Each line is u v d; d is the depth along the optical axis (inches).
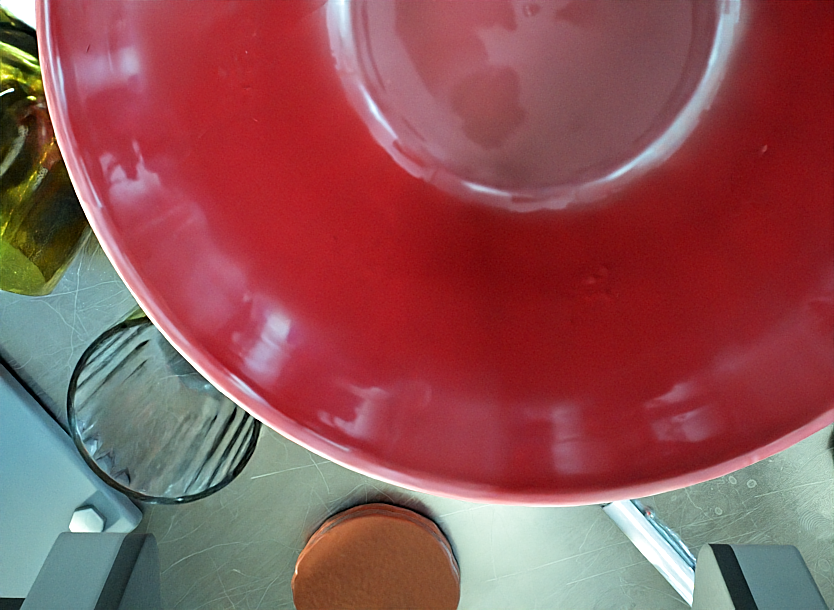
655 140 20.13
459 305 18.94
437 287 19.13
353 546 21.38
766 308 17.30
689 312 18.11
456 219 20.14
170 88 17.01
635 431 16.36
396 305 18.51
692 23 19.75
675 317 18.16
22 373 21.61
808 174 18.15
